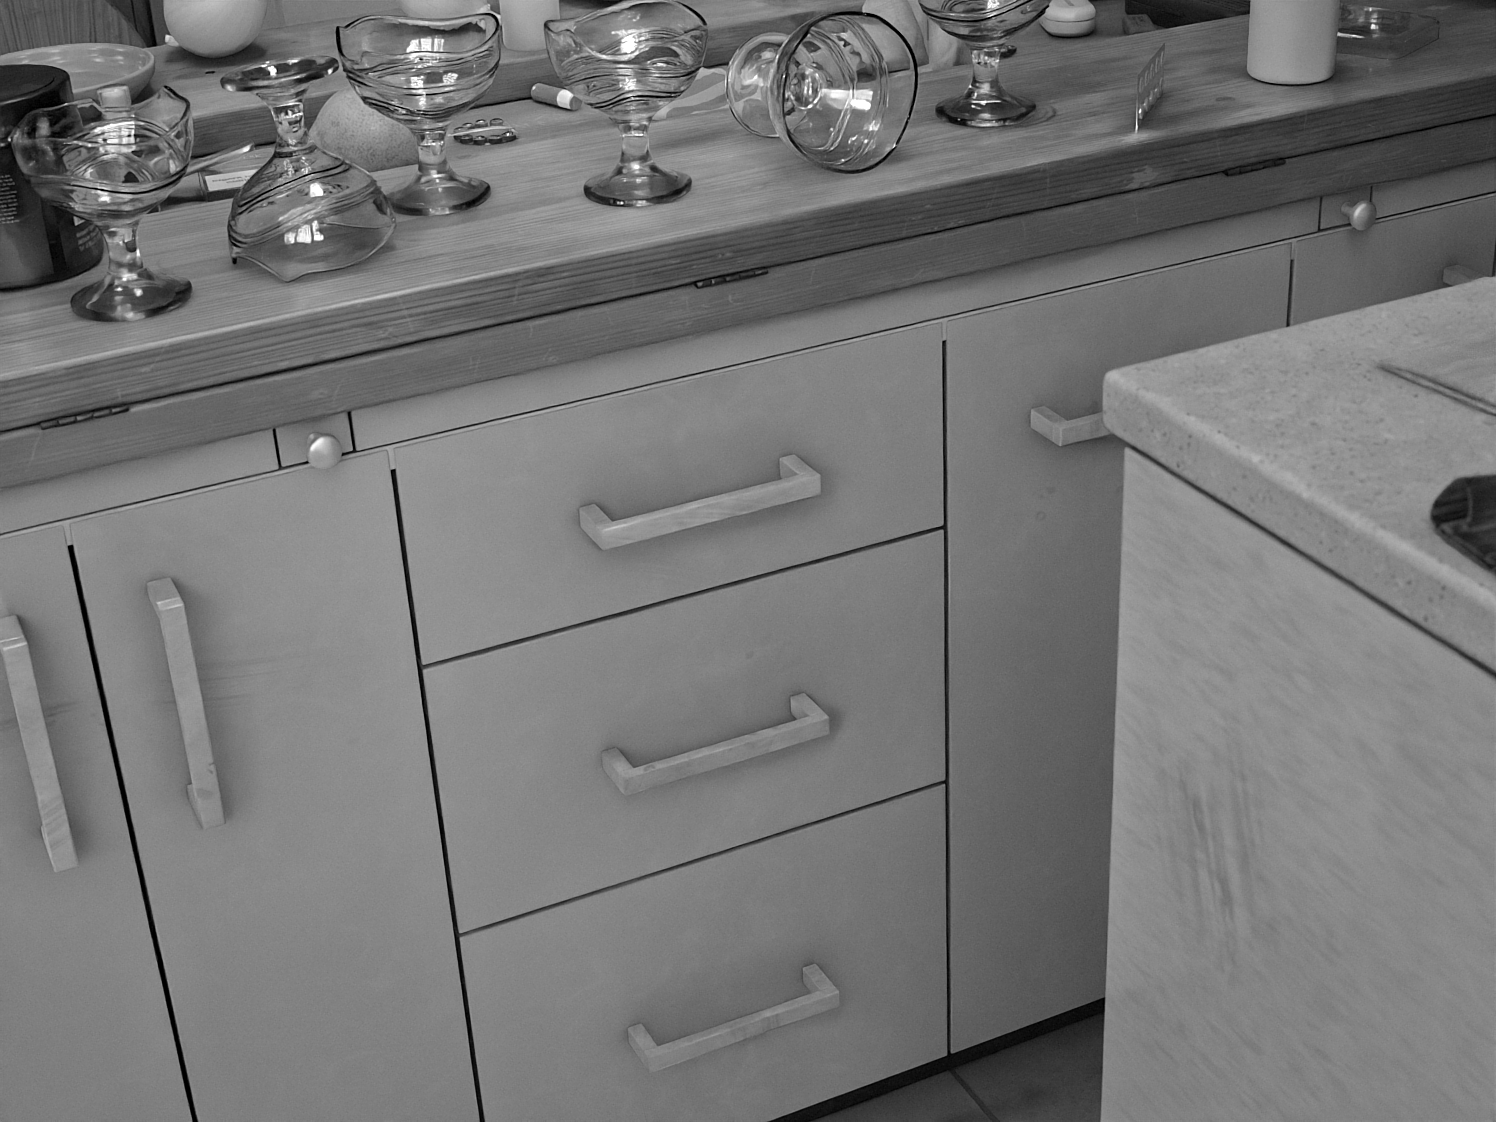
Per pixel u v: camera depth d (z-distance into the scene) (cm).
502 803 152.4
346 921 150.7
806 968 170.8
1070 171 148.4
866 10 182.4
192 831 142.6
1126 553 102.0
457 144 169.6
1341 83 160.5
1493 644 80.1
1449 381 95.3
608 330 138.0
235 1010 149.6
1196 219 154.8
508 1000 159.6
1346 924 93.0
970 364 154.7
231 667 139.0
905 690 164.2
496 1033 160.4
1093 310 157.5
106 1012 145.2
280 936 148.8
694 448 147.5
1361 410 94.8
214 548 135.3
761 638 156.4
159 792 140.4
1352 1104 95.8
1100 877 181.6
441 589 143.4
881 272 145.1
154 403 127.1
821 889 168.6
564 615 148.4
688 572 151.4
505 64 177.7
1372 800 89.2
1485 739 81.9
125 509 131.8
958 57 178.4
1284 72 160.0
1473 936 85.3
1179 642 99.7
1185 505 96.6
